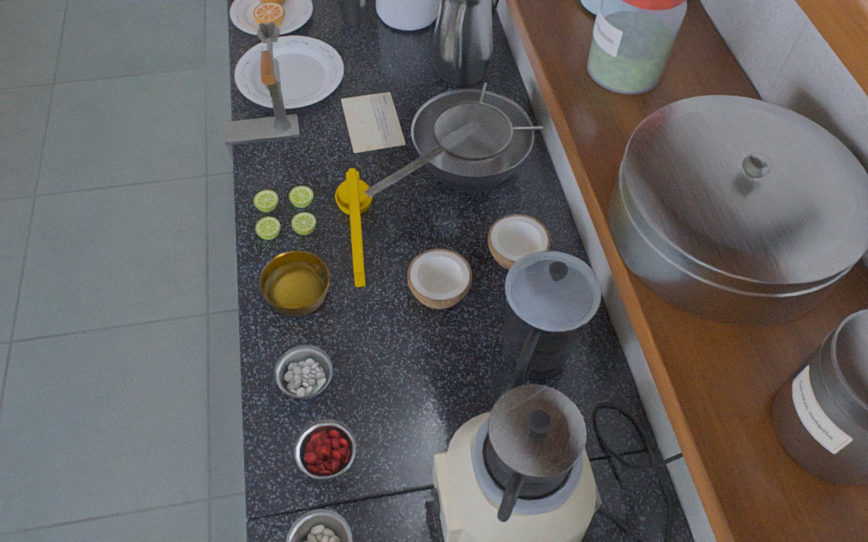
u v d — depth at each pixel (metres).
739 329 0.555
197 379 2.055
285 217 1.297
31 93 2.706
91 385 2.039
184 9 3.007
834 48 0.313
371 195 1.209
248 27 1.575
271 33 1.367
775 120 0.590
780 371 0.535
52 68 2.787
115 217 2.380
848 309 0.567
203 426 1.976
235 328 2.151
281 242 1.265
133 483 1.884
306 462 1.024
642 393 1.106
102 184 2.460
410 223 1.294
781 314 0.543
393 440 1.064
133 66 2.801
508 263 1.194
